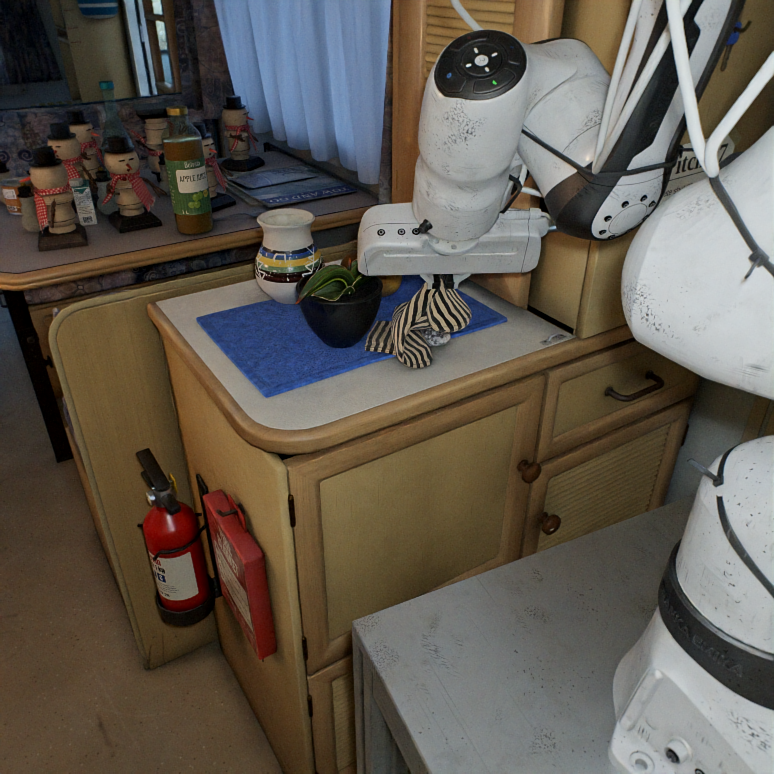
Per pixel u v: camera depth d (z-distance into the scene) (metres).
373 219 0.718
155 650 1.400
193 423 1.035
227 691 1.378
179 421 1.127
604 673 0.553
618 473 1.164
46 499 1.867
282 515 0.775
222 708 1.347
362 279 0.859
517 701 0.532
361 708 0.643
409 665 0.560
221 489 0.982
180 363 0.992
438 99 0.540
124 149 1.560
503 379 0.868
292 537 0.800
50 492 1.891
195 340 0.922
